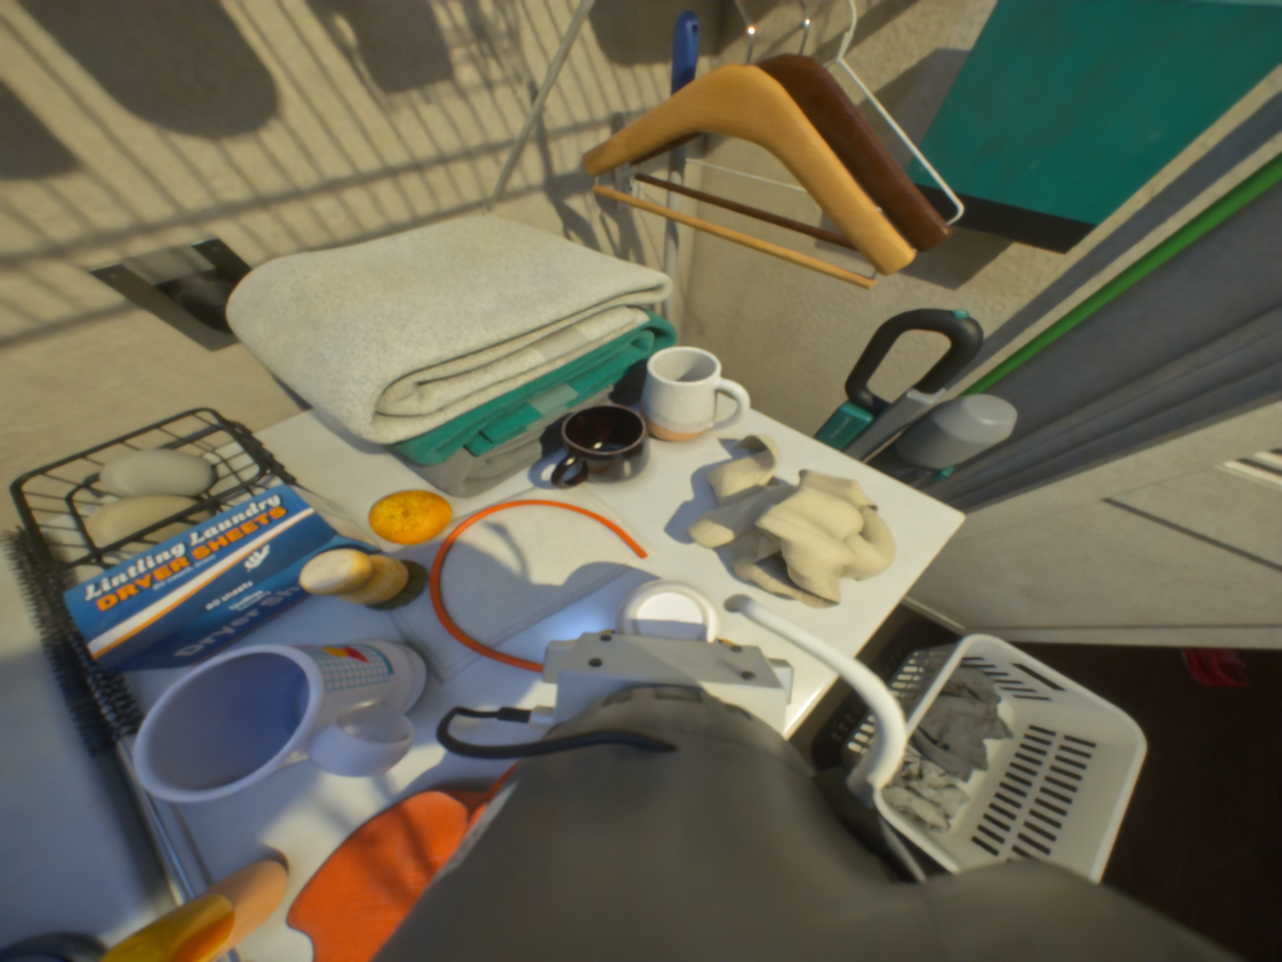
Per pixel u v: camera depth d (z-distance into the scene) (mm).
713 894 51
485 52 422
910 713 872
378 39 367
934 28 448
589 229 674
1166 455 476
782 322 893
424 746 285
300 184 404
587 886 53
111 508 322
